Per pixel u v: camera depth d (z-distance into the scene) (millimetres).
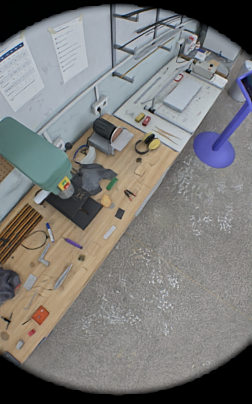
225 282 1783
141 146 1302
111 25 874
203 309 1696
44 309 923
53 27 631
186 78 1672
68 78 909
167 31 1378
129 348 1579
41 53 685
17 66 636
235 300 1714
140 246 1925
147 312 1698
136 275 1823
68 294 964
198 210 2063
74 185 954
